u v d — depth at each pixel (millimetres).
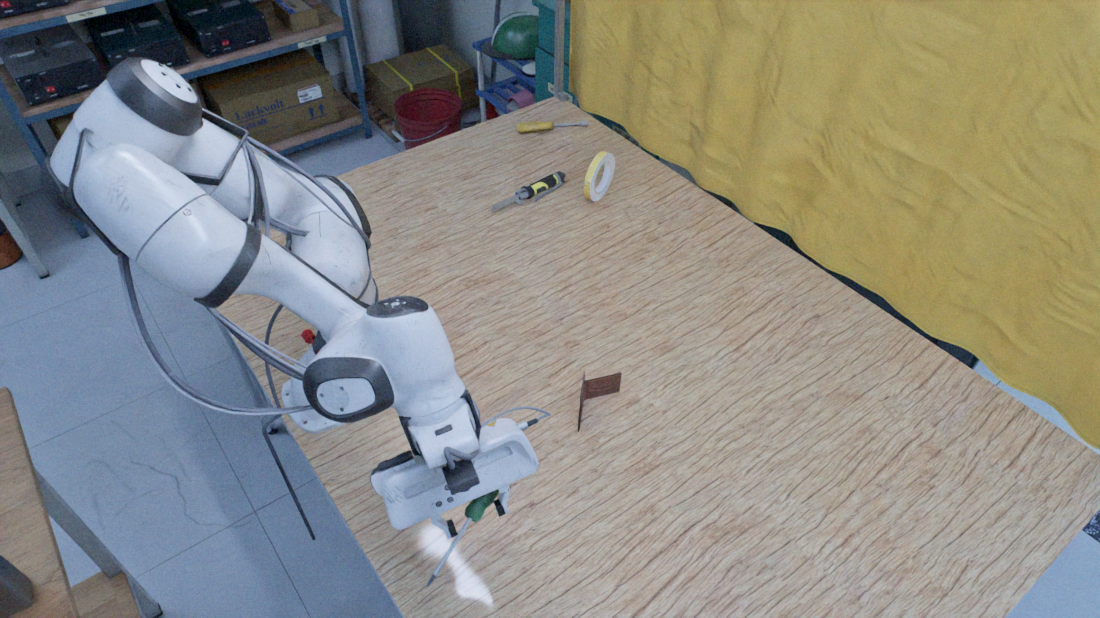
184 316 2529
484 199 1782
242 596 1838
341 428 1297
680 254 1647
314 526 1978
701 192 1817
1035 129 1152
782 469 1251
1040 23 1083
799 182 1609
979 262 1329
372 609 1821
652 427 1309
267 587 1856
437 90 3158
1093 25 1031
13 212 2683
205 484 2063
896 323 1504
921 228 1405
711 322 1497
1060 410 1341
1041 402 2320
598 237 1686
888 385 1386
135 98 810
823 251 1610
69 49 2560
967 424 1324
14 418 1238
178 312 2542
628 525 1172
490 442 906
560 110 2087
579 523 1173
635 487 1221
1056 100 1110
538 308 1518
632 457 1263
